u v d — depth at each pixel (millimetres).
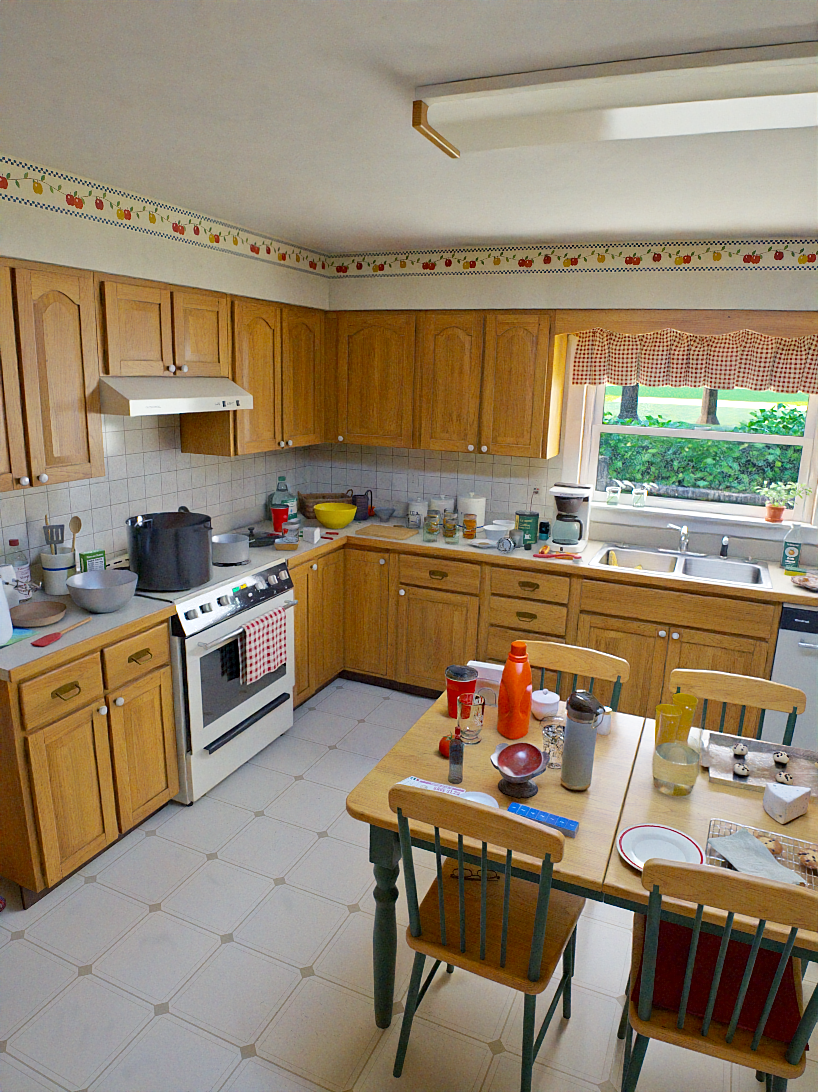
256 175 2352
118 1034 1882
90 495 3003
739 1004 1377
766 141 1828
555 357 3574
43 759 2206
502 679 2102
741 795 1811
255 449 3509
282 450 4301
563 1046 1896
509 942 1696
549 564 3443
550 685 3595
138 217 2620
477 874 1912
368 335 3899
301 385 3818
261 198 2673
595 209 2687
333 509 4182
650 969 1420
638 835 1619
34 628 2373
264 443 3573
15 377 2257
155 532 2697
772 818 1714
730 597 3172
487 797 1749
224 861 2607
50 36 1339
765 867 1503
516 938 1709
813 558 3508
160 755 2724
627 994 1877
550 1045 1899
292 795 3041
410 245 3599
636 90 1407
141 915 2323
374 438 4016
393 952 1874
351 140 1970
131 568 2788
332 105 1706
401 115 1763
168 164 2232
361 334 3919
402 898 2452
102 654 2404
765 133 1769
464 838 1620
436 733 2100
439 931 1726
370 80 1549
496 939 1704
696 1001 1499
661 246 3204
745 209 2567
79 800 2364
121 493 3164
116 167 2268
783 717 3166
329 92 1624
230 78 1550
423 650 3855
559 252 3391
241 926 2297
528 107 1499
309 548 3572
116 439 3097
